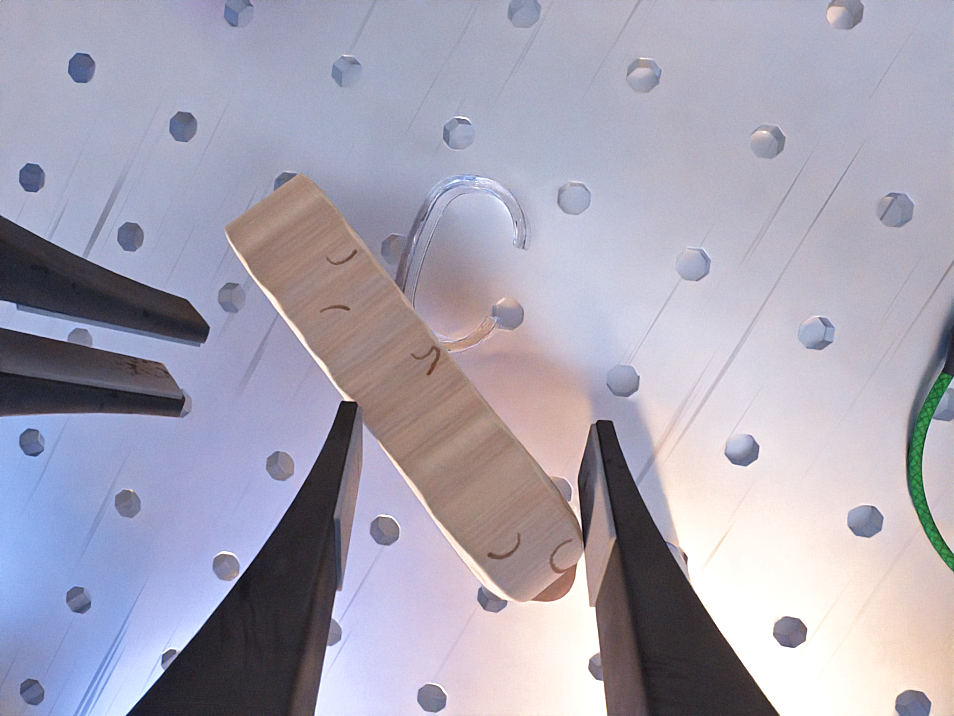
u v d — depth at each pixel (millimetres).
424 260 308
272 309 319
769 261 288
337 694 328
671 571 136
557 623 311
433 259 307
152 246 325
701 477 298
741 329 291
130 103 322
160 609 338
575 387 302
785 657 298
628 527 144
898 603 290
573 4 291
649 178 292
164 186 322
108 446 336
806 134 282
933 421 283
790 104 282
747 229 288
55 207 331
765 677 300
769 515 295
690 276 304
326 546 136
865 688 294
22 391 137
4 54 329
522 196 300
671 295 294
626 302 297
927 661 290
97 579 342
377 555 321
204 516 331
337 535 144
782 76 282
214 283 322
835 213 283
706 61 285
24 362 140
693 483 298
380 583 321
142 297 149
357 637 325
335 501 144
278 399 322
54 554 344
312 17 307
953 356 271
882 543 289
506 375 306
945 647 289
